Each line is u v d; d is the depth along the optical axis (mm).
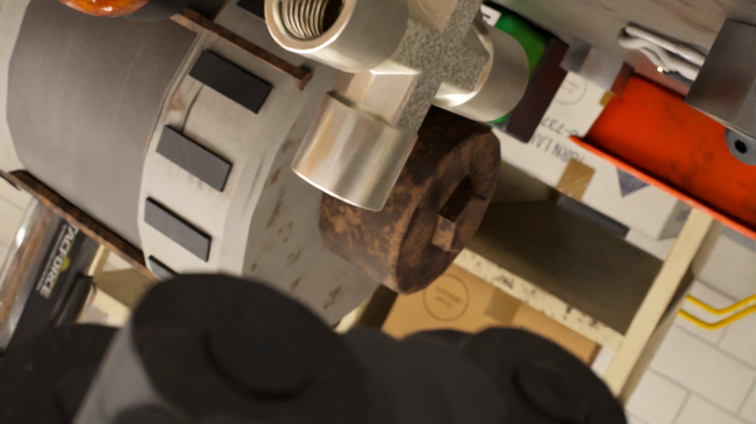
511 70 212
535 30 677
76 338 82
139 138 423
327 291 482
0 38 448
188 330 62
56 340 81
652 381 4831
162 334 60
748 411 4711
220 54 403
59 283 738
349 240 438
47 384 78
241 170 395
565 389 74
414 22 186
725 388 4739
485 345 74
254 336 63
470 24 197
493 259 2024
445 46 195
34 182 485
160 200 418
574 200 4600
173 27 419
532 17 627
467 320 2059
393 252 426
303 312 67
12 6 444
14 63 451
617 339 1927
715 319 4747
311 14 188
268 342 63
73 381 78
